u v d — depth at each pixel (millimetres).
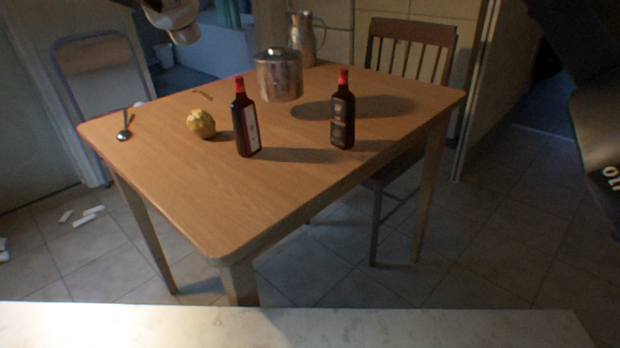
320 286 1347
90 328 573
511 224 1589
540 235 1521
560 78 3194
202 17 4190
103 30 1755
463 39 1795
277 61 801
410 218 1656
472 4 1692
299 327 560
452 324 552
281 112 950
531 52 2045
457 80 1913
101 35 1678
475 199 1754
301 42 1222
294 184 658
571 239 1492
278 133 842
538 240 1497
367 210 1720
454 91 1027
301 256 1482
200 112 801
